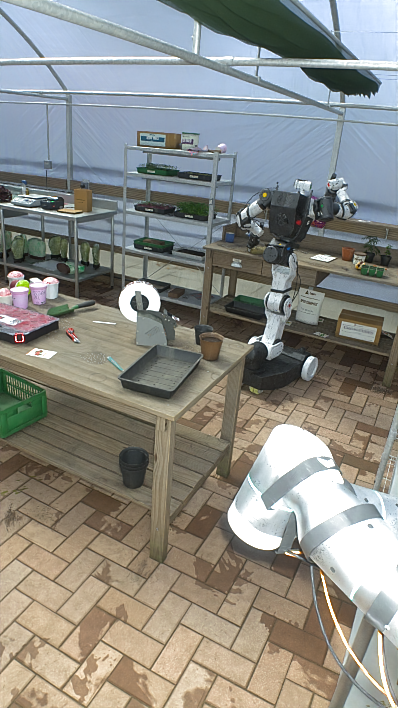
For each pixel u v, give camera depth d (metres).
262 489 0.704
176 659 1.719
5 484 2.494
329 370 4.062
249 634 1.832
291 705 1.594
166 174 4.470
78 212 4.933
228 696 1.610
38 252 5.644
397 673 1.480
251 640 1.809
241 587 2.028
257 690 1.635
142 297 2.307
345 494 0.633
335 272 3.709
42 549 2.130
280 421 3.268
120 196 5.257
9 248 5.924
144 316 2.241
